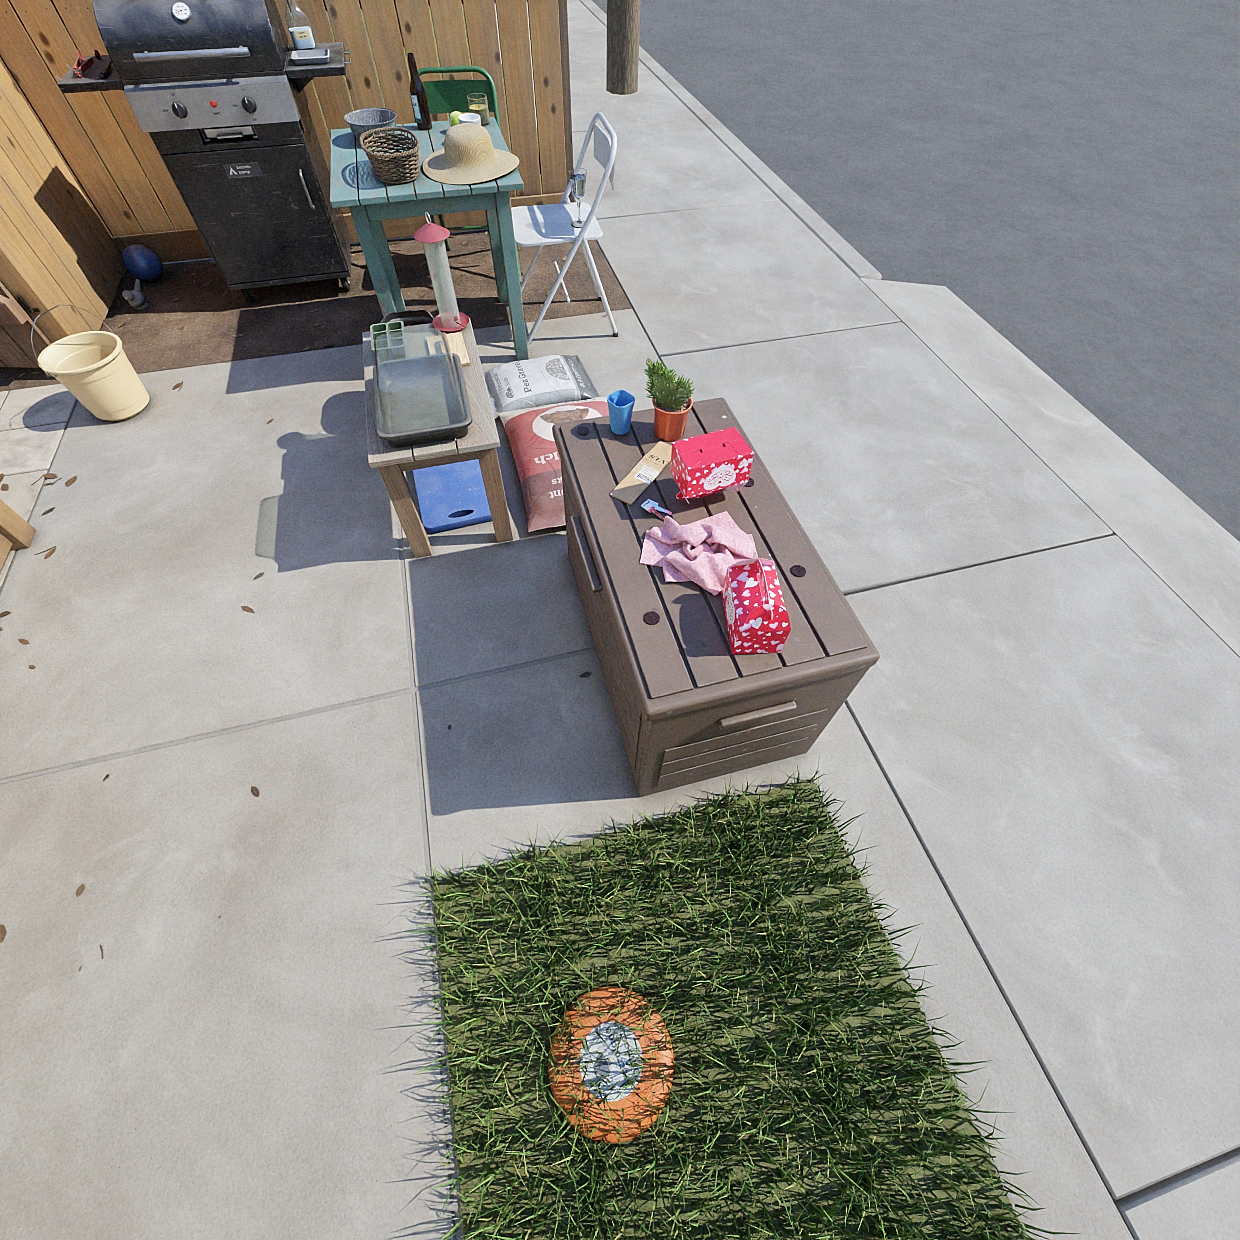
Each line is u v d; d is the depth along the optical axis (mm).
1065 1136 1215
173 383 2640
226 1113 1222
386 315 2314
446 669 1824
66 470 2313
